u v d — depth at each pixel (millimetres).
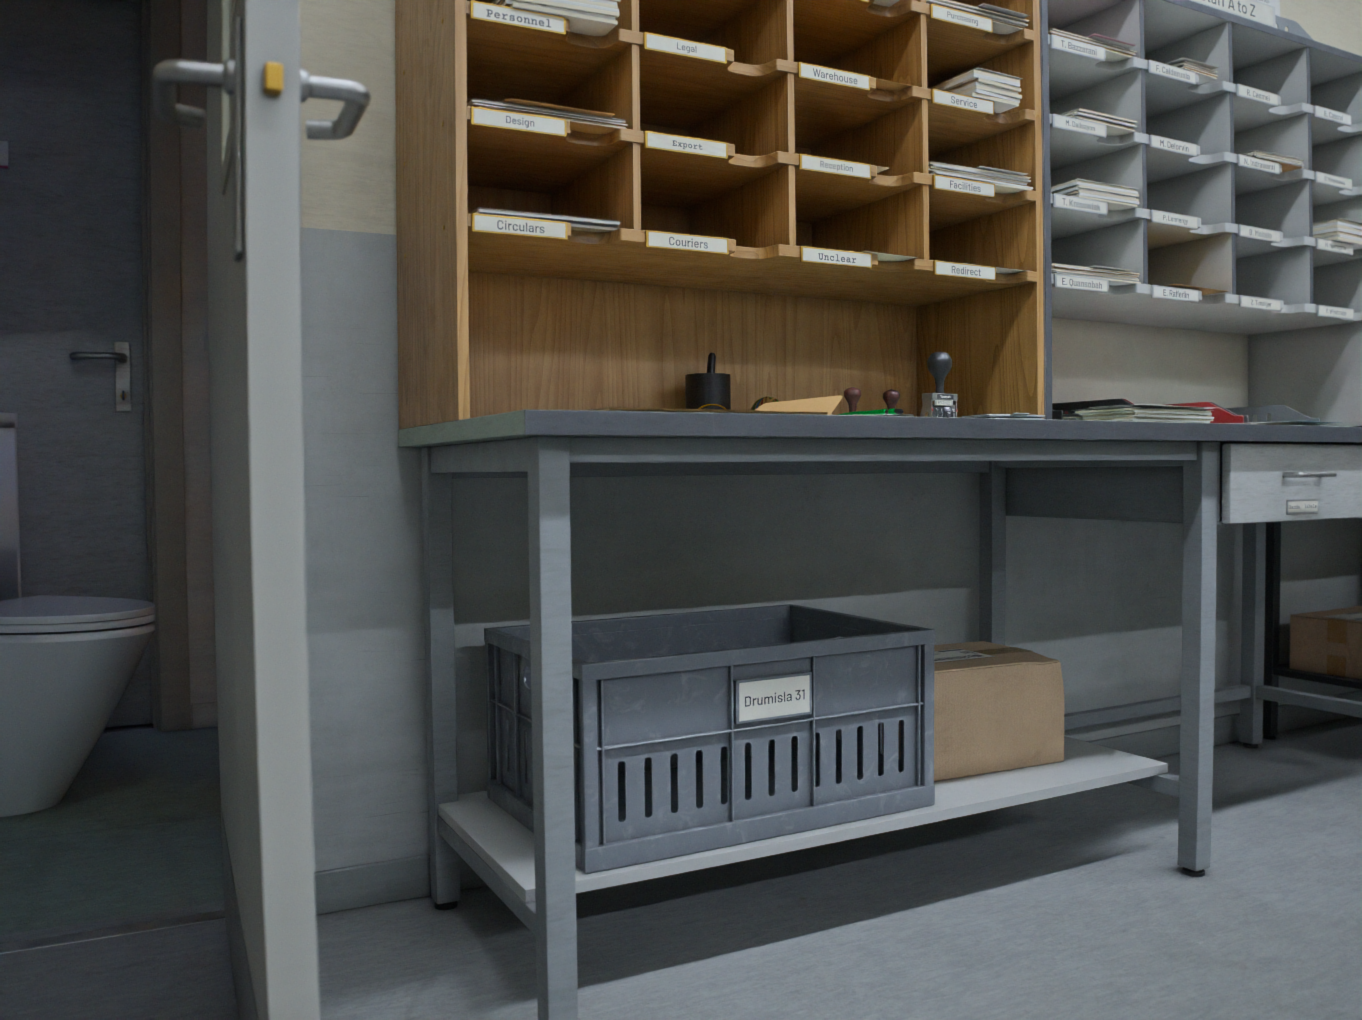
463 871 1869
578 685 1483
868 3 1800
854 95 1830
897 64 1899
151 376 3003
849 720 1665
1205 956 1564
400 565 1820
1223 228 2213
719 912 1768
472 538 1875
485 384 1854
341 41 1752
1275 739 2814
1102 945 1613
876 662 1687
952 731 1883
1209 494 1853
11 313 2910
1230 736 2792
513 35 1560
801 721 1615
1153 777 1950
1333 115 2369
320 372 1753
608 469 1902
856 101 1860
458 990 1500
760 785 1592
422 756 1844
